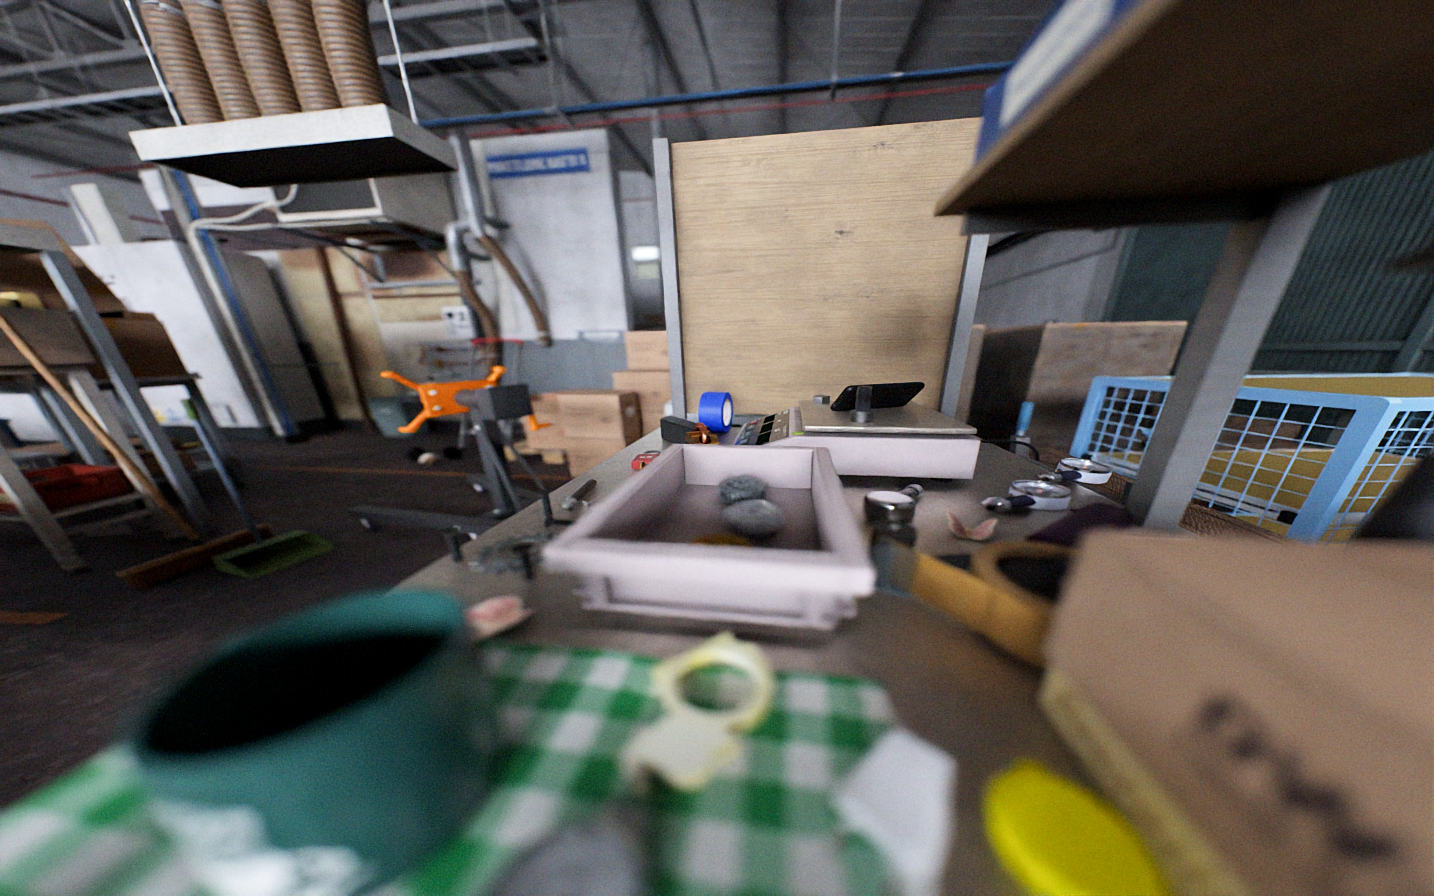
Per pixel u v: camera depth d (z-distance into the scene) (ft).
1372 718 0.286
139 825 0.514
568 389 12.548
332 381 13.620
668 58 17.949
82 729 2.901
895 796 0.503
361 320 12.646
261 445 11.850
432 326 12.384
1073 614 0.582
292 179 4.841
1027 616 0.732
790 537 1.257
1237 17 0.465
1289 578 0.448
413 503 7.170
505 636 0.853
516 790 0.551
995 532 1.303
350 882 0.408
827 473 1.323
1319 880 0.311
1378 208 6.669
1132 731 0.479
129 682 3.314
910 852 0.452
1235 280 1.060
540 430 9.368
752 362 2.919
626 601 0.898
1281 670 0.339
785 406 3.003
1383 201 6.616
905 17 14.964
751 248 2.650
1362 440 2.569
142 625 4.011
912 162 2.365
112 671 3.431
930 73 7.035
